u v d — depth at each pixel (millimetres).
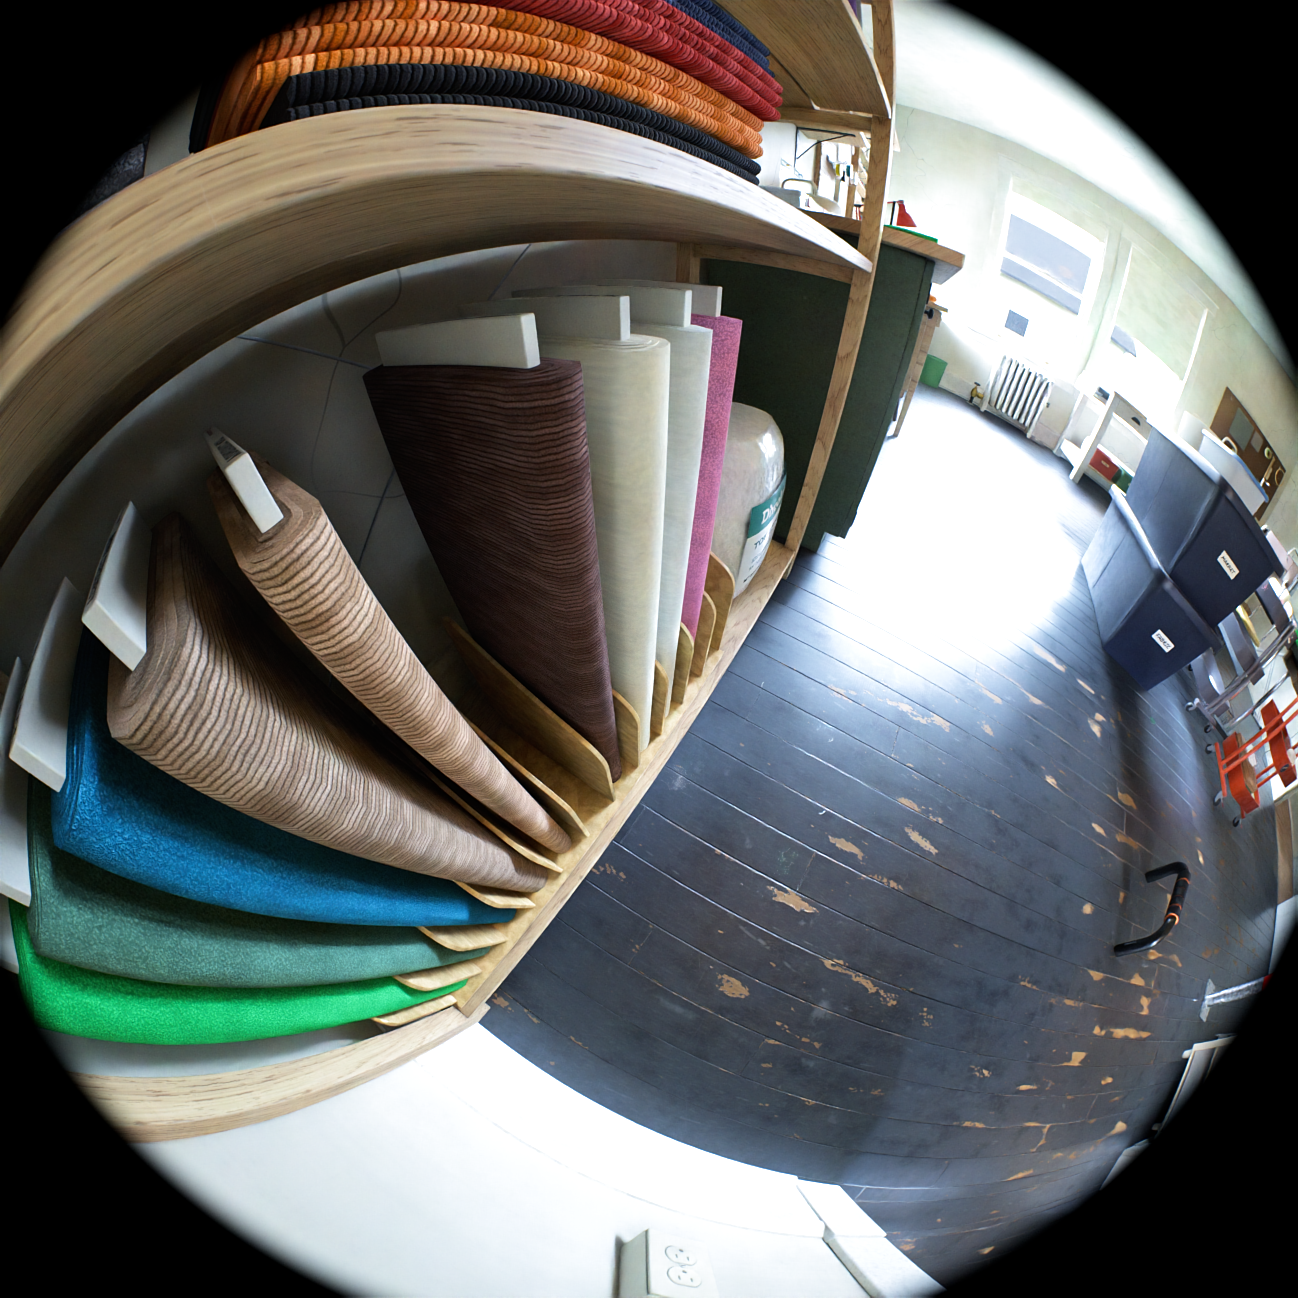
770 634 897
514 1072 366
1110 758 629
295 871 137
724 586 613
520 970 503
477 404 167
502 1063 375
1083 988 297
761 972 500
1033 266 1200
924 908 528
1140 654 718
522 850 368
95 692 58
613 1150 257
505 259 353
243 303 70
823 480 899
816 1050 401
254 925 126
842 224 406
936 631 905
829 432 667
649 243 511
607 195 87
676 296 201
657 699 555
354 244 72
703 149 100
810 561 1046
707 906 573
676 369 235
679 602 434
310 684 213
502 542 249
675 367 234
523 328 140
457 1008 387
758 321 693
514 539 237
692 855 626
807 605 950
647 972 509
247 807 96
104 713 60
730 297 679
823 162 675
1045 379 1747
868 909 544
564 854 530
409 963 254
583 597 264
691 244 512
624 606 343
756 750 736
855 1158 232
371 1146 106
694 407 256
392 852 181
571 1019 457
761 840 636
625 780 598
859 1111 305
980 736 723
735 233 224
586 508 216
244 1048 110
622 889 592
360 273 168
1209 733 547
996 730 728
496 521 234
